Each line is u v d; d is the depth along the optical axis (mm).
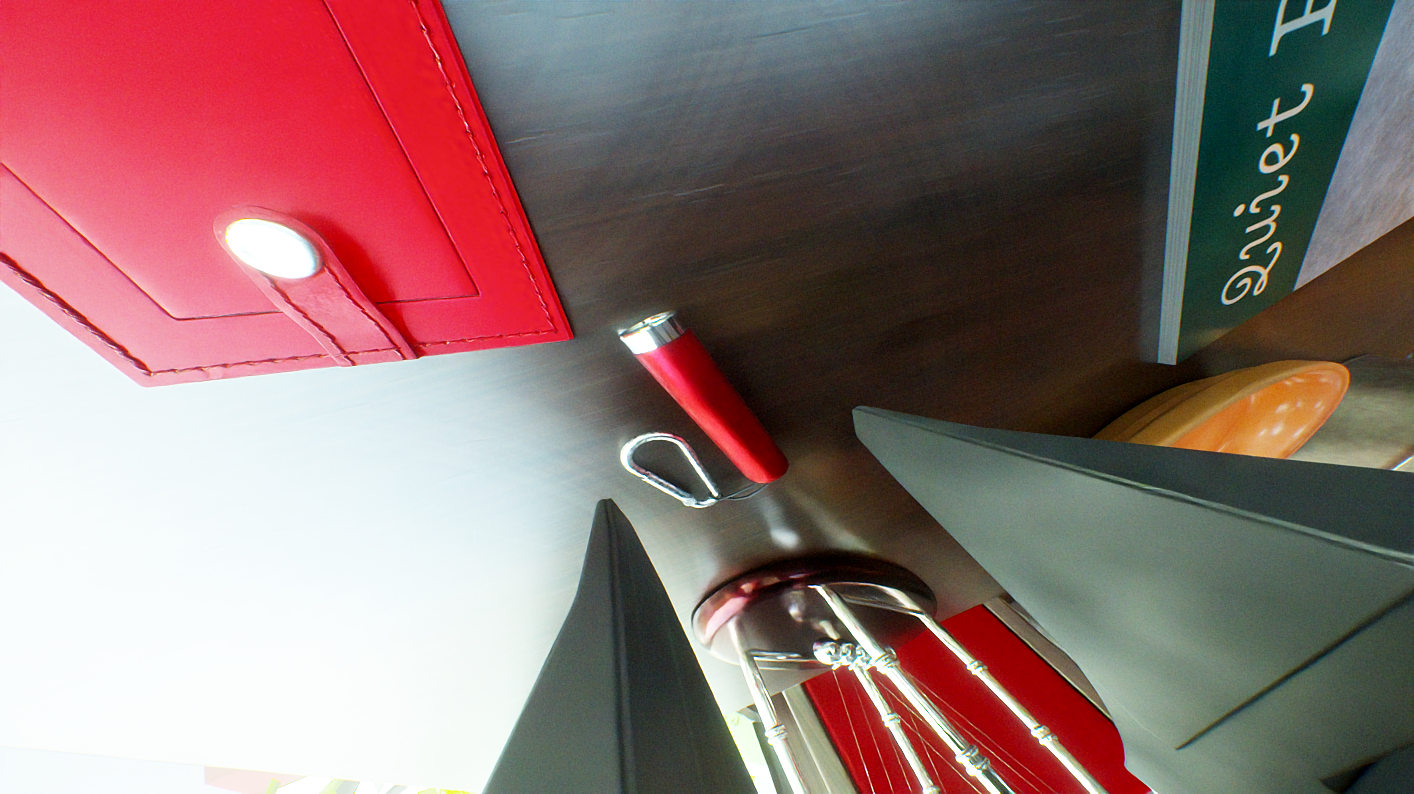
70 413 61
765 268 82
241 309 58
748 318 87
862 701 516
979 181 85
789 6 59
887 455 86
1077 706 471
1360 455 191
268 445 72
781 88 64
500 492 94
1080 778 131
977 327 111
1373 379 195
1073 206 96
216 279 55
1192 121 89
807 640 179
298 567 89
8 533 68
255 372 63
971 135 78
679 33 57
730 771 52
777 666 186
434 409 78
